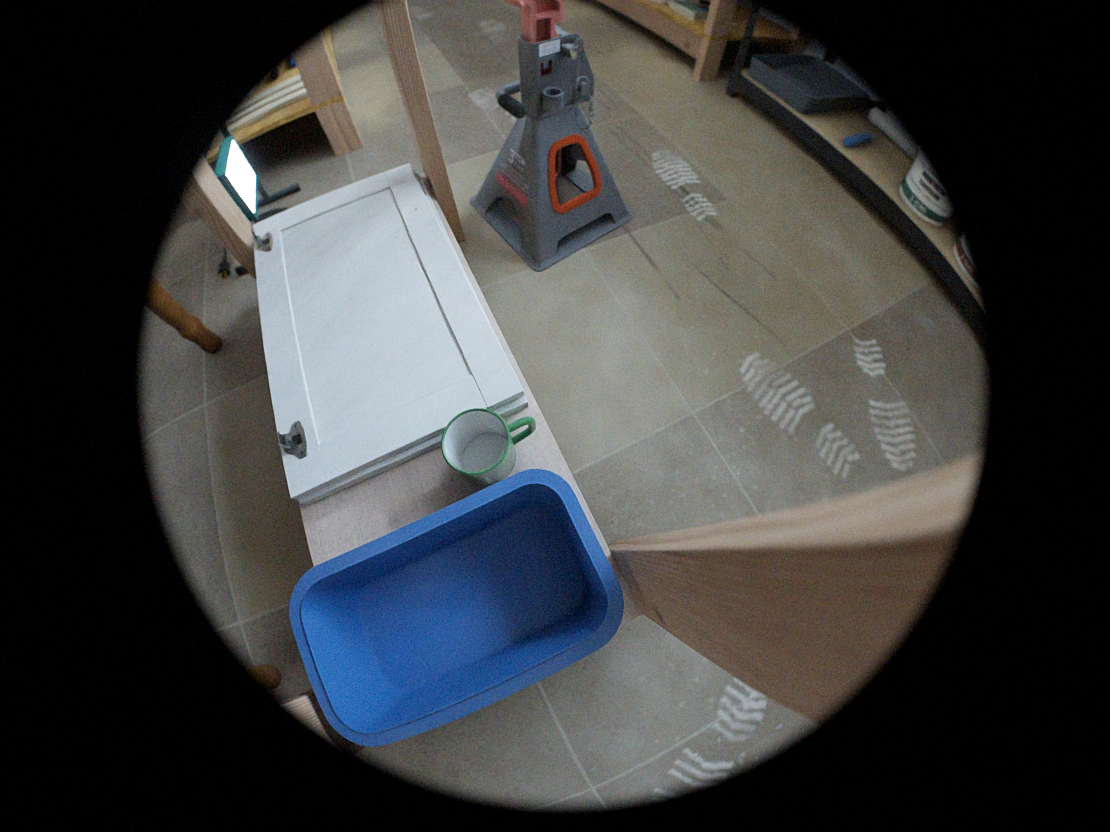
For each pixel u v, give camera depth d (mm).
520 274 843
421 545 420
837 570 88
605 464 668
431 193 754
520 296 818
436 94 1176
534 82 615
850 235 934
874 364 766
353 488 506
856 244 921
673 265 864
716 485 656
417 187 707
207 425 678
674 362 757
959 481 68
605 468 665
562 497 405
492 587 457
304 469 477
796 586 109
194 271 849
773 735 484
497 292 821
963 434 699
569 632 385
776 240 910
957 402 732
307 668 325
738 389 735
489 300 812
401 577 458
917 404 728
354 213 684
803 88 1093
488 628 437
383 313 587
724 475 663
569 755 481
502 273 844
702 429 699
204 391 709
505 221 907
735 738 487
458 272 618
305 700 313
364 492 504
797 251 898
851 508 105
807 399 728
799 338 789
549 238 826
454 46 1352
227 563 573
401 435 501
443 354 558
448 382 540
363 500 500
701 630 230
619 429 696
